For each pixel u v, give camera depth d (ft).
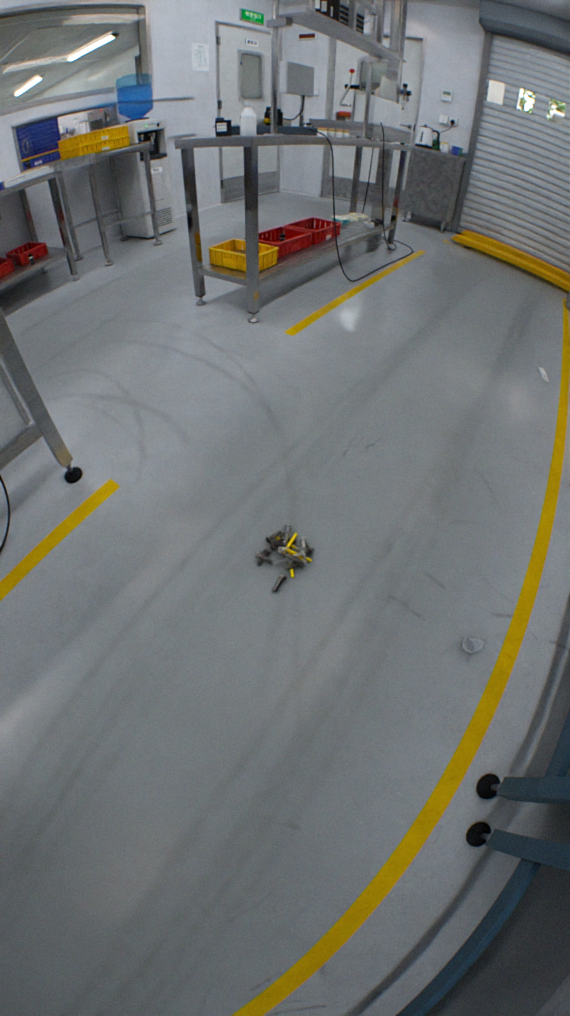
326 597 2.808
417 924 1.297
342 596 2.811
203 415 3.977
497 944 1.031
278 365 4.525
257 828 1.822
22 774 1.876
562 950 0.772
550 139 5.552
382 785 1.980
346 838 1.768
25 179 4.510
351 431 3.852
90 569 2.903
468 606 2.733
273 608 2.755
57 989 0.729
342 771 2.055
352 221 6.939
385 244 7.901
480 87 5.488
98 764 2.013
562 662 2.378
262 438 3.777
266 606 2.764
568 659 2.385
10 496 3.327
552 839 1.516
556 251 7.956
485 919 0.910
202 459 3.609
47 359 4.777
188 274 6.394
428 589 2.833
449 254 7.926
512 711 2.201
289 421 3.925
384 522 3.205
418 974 0.994
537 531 3.134
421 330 5.218
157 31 4.538
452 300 6.042
